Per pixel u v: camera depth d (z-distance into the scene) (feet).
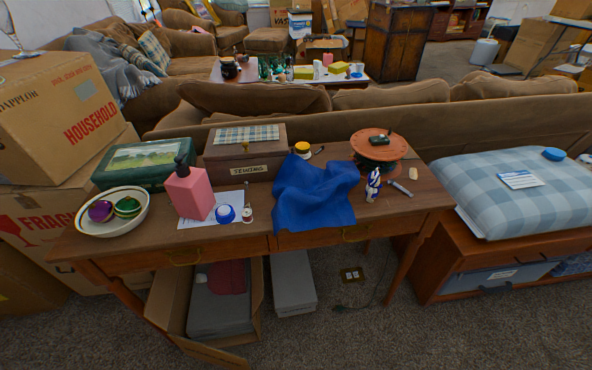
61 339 3.886
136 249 2.126
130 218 2.186
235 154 2.432
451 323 3.981
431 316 4.062
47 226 3.161
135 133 4.080
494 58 13.174
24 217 3.031
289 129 3.264
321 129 3.327
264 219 2.325
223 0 12.975
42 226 3.151
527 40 11.501
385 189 2.606
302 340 3.821
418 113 3.433
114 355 3.703
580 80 9.410
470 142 4.082
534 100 3.635
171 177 2.113
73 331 3.951
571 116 3.907
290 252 4.495
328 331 3.927
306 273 4.199
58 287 4.153
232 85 3.777
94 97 3.251
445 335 3.858
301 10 11.384
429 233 2.814
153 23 8.855
